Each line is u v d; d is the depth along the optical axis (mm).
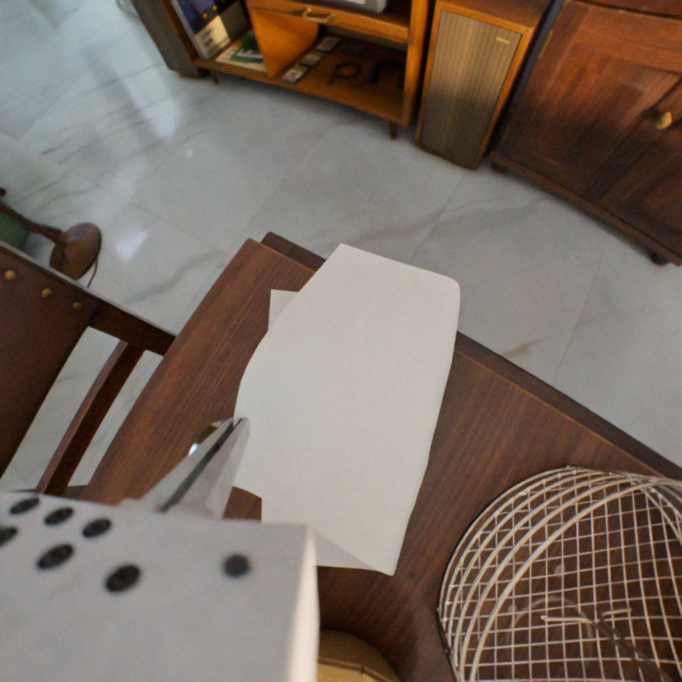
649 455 246
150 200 1256
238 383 266
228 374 268
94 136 1413
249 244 295
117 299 1159
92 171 1347
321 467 211
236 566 64
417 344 231
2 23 1770
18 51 1694
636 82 616
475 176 1157
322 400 211
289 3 809
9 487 1024
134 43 1599
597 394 945
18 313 265
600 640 197
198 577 62
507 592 139
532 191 1126
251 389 187
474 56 745
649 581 203
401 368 224
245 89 1374
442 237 1107
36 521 71
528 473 232
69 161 1388
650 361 950
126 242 1217
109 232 1240
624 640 158
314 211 1170
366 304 242
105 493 253
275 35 1036
